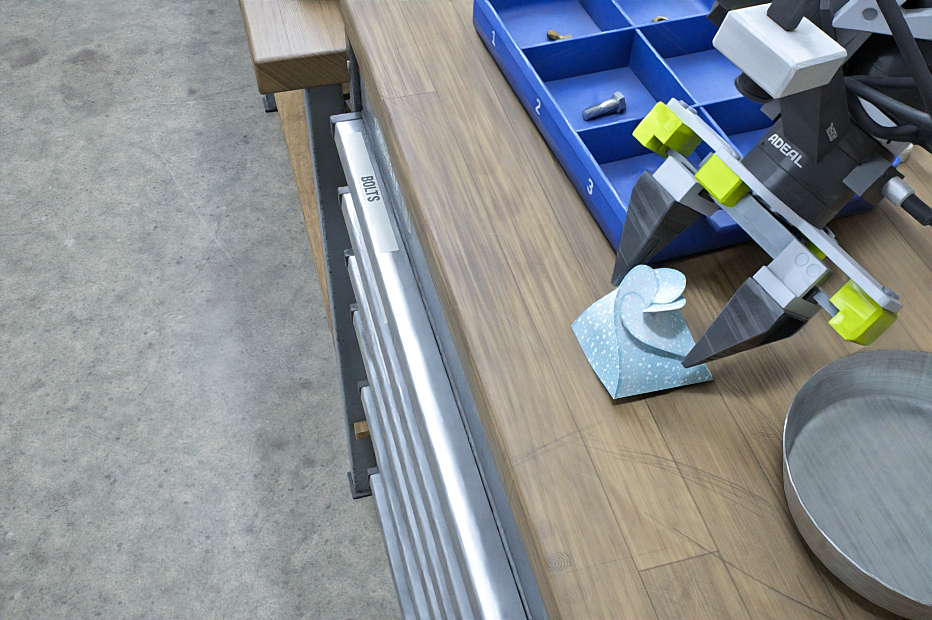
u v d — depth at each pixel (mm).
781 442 507
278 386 1811
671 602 447
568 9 769
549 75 701
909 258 599
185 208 2123
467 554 580
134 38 2545
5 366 1826
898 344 553
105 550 1584
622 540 468
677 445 504
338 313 1298
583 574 455
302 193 1840
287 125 1974
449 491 608
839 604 449
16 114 2324
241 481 1675
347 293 1273
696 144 534
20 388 1794
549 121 643
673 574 457
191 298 1950
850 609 447
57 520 1617
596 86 703
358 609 1528
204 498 1651
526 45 735
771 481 491
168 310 1928
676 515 477
